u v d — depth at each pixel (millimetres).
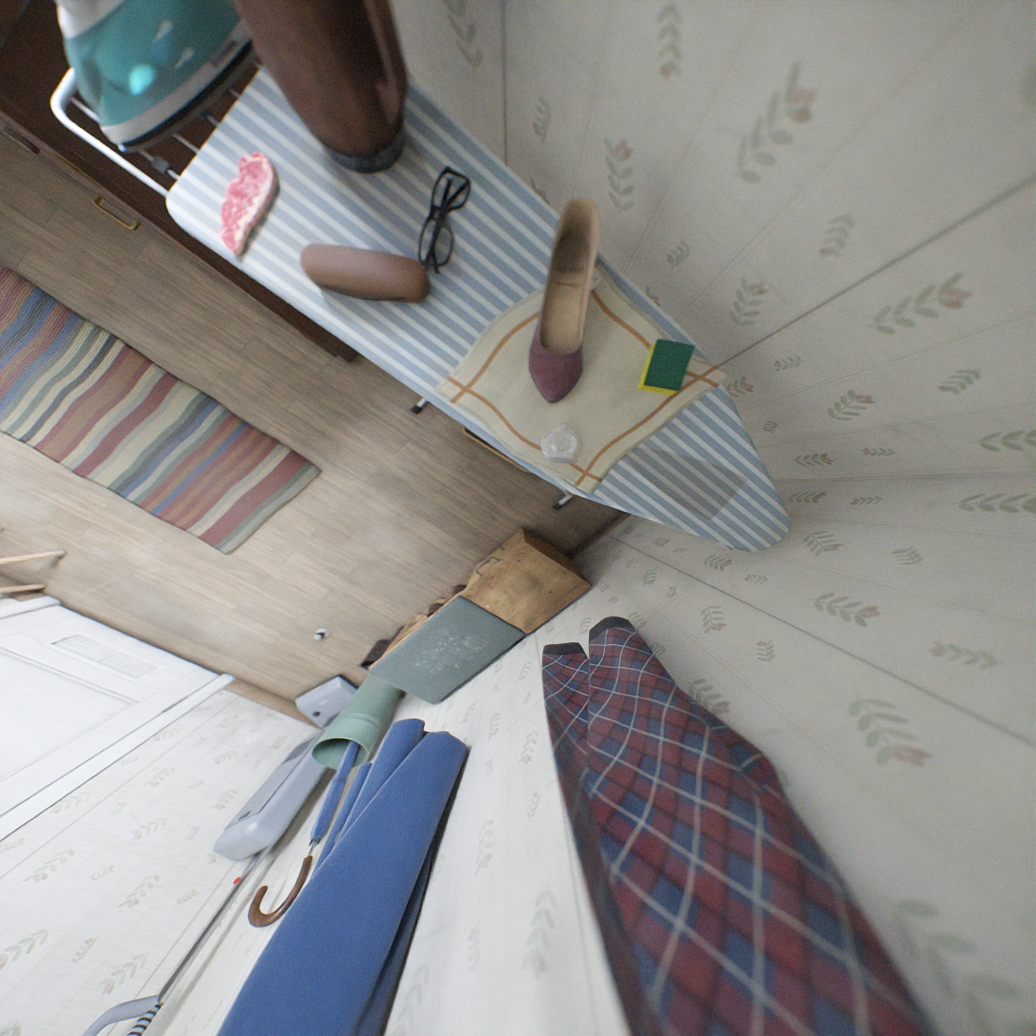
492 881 454
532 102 362
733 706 415
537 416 459
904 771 273
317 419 1214
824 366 434
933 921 213
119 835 942
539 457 475
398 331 420
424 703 1234
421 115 360
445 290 409
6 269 1030
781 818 275
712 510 514
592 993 297
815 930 209
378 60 285
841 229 300
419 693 1072
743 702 411
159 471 1234
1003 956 190
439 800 603
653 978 210
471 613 995
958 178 236
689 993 204
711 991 205
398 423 1233
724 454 489
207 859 1000
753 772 321
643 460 485
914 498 473
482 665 1053
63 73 386
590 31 284
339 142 333
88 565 1331
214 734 1290
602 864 272
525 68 337
